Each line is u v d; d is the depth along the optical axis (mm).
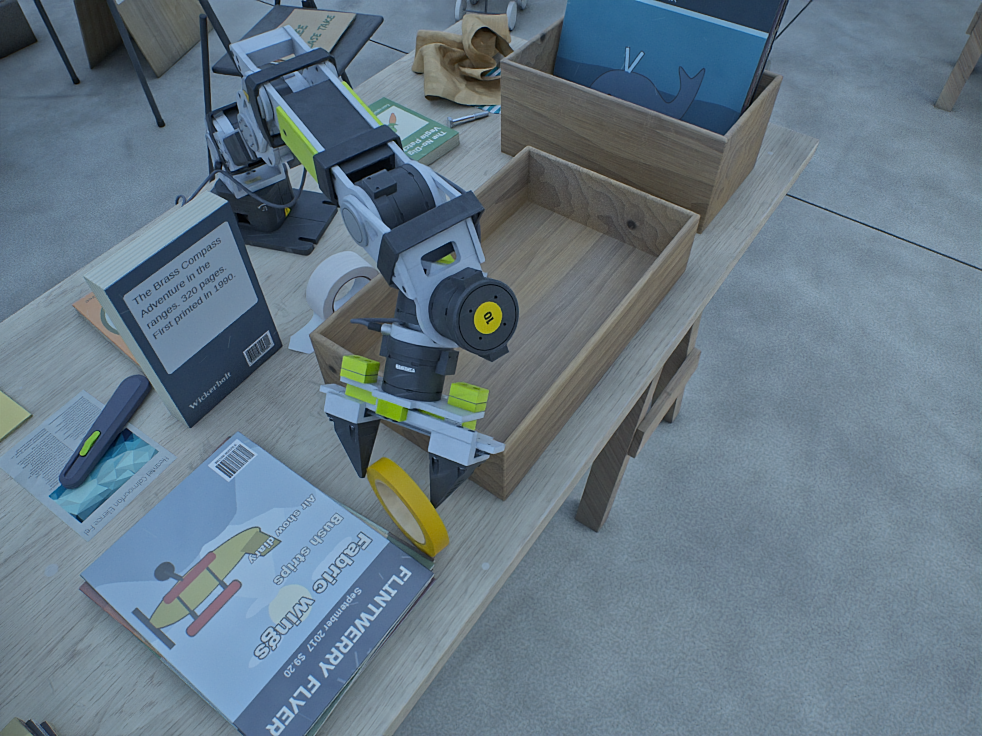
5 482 789
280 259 1010
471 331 559
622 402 843
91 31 2780
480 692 1350
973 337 1882
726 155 934
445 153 1159
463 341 558
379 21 2120
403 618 682
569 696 1343
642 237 978
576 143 1055
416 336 627
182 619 659
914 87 2668
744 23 956
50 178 2403
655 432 1713
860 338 1886
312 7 2192
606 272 969
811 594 1456
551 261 984
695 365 1472
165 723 630
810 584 1469
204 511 730
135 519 758
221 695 617
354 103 643
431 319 590
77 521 757
